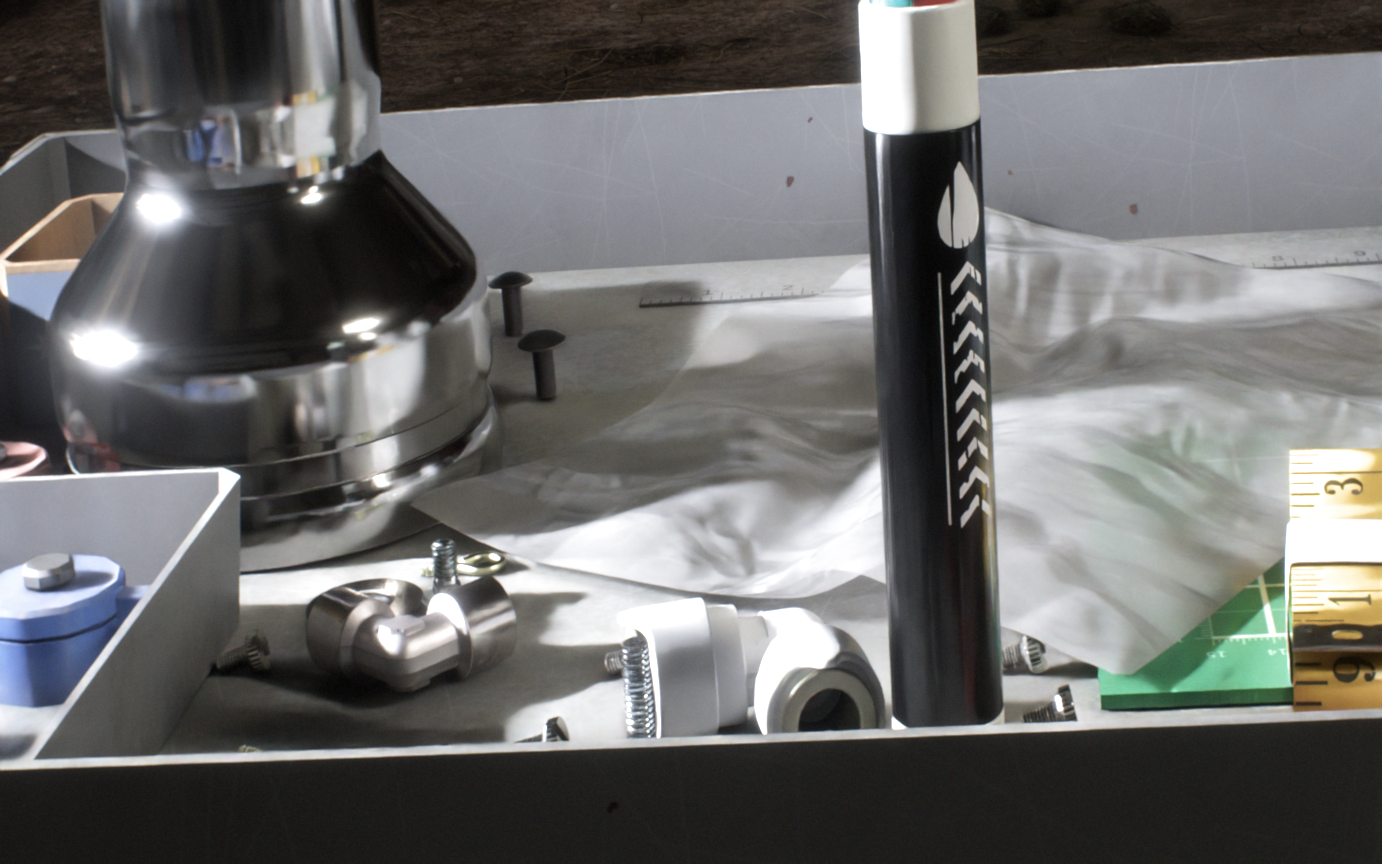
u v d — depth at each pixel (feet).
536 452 2.367
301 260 2.152
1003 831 1.403
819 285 2.756
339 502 2.155
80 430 2.188
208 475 2.045
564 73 18.833
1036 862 1.405
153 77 2.148
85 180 2.916
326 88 2.171
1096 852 1.401
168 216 2.176
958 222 1.593
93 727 1.706
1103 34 18.602
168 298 2.140
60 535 2.063
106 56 2.199
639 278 2.846
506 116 2.861
